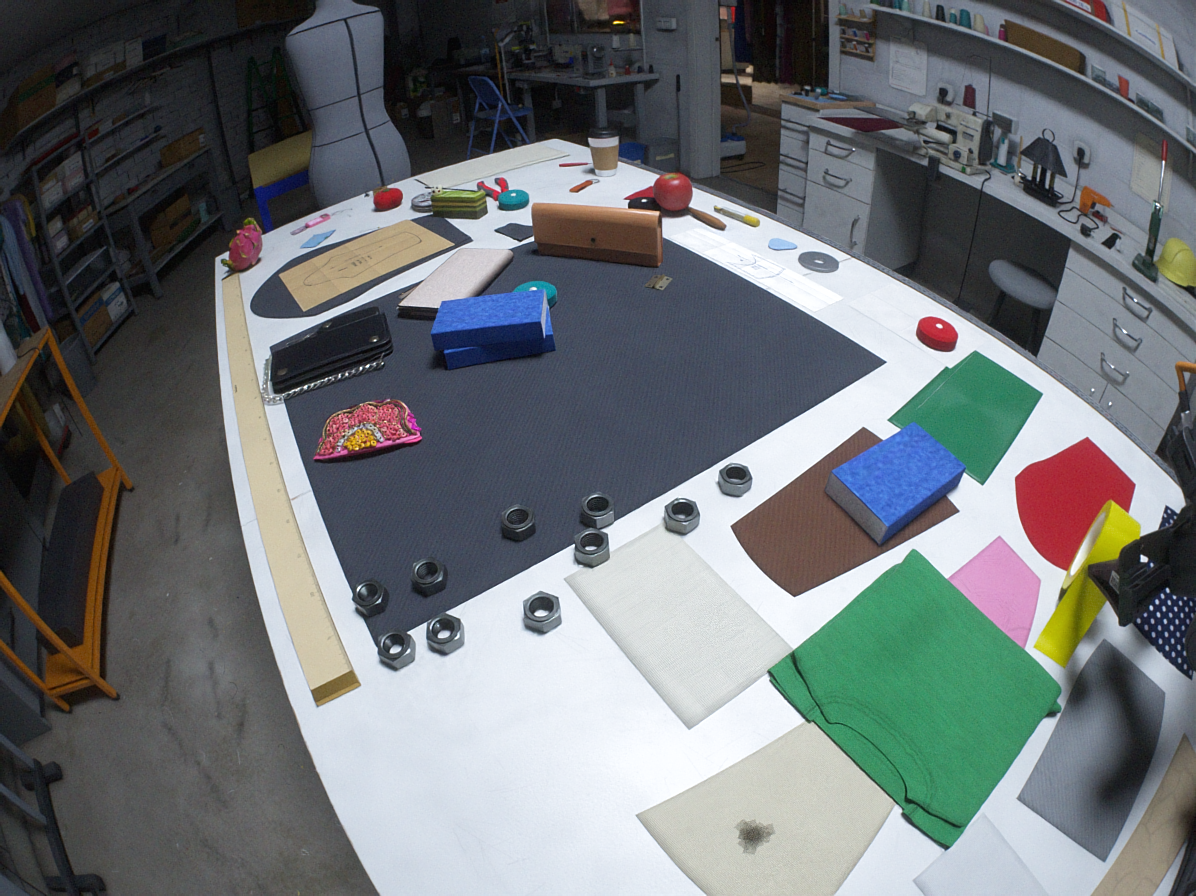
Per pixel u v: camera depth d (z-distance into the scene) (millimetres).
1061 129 1522
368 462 585
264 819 1034
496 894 293
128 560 1619
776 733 368
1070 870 217
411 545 506
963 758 317
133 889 738
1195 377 1375
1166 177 1112
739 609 443
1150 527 435
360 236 1054
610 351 696
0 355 1062
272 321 842
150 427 2185
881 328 715
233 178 4413
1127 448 526
